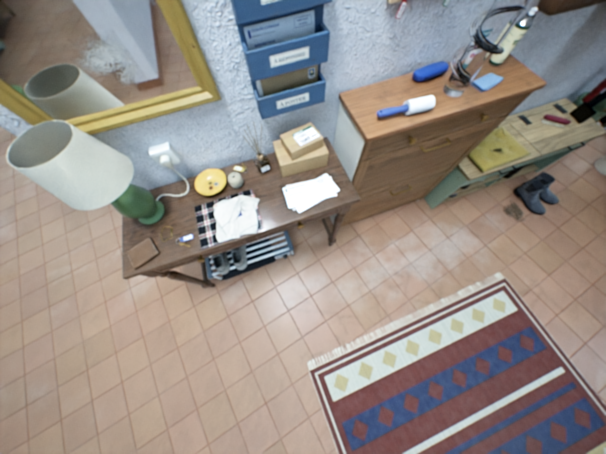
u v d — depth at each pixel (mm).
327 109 977
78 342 1525
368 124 824
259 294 1597
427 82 901
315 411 1312
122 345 1505
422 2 714
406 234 1729
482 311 1481
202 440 1282
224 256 1457
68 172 575
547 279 1546
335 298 1562
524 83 872
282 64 674
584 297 1489
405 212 1803
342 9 657
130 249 908
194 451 1265
